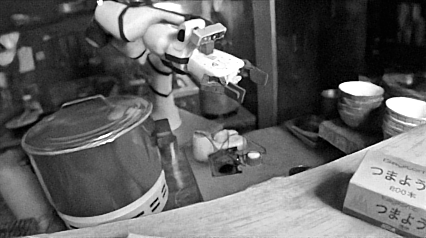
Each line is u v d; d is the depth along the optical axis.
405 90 0.488
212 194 0.628
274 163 0.732
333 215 0.211
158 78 1.060
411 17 2.204
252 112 2.277
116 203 0.430
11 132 1.474
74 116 0.467
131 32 0.690
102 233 0.216
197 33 0.475
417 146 0.291
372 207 0.185
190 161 0.792
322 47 1.947
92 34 0.764
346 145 0.577
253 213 0.231
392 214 0.171
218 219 0.228
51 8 1.761
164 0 1.971
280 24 1.764
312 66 1.983
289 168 0.698
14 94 1.893
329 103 0.914
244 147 0.842
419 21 1.953
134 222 0.230
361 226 0.191
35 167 0.389
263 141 0.869
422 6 3.032
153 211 0.509
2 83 1.789
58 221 0.546
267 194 0.255
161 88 1.099
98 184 0.401
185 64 0.563
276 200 0.244
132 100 0.561
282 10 1.727
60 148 0.361
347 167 0.278
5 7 1.605
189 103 1.687
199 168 0.749
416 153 0.277
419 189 0.167
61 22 1.835
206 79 0.489
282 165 0.717
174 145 0.766
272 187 0.264
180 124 1.232
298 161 0.726
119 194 0.429
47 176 0.381
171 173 0.736
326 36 1.921
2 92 1.675
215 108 2.011
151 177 0.494
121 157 0.418
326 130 0.650
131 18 0.671
